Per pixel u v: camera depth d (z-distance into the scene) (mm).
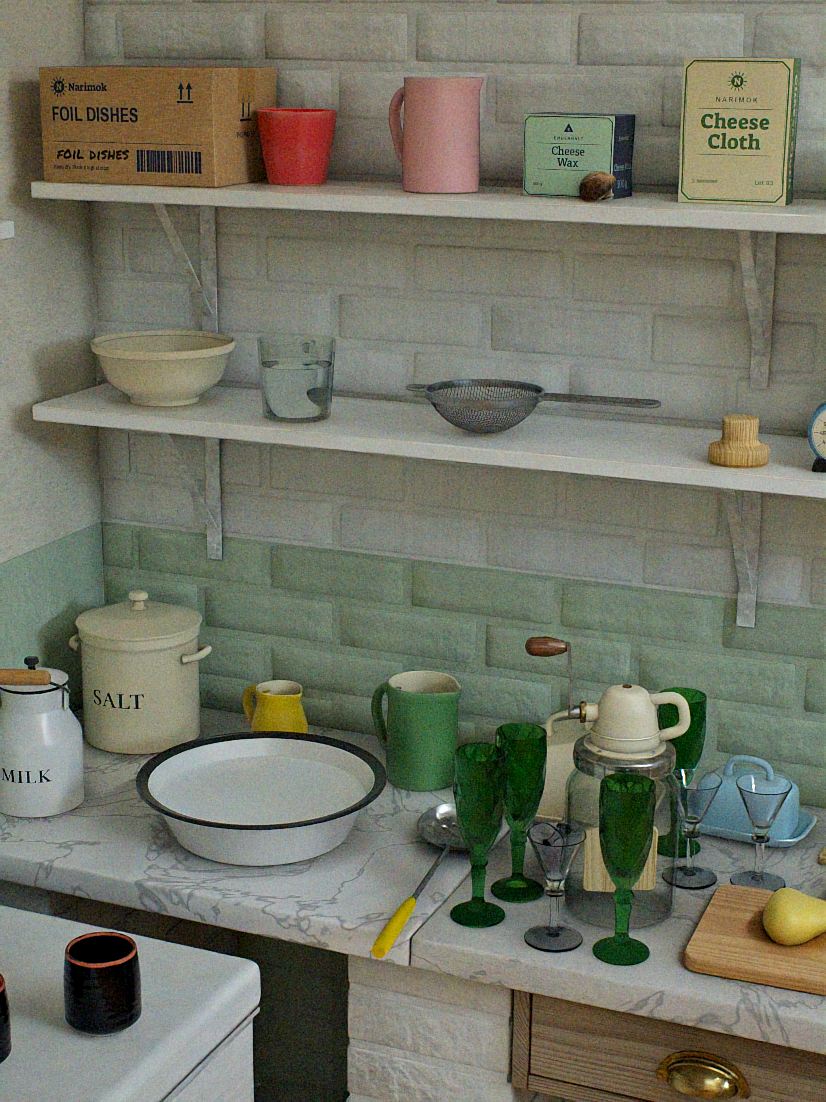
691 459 2244
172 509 2786
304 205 2337
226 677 2823
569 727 2487
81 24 2647
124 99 2419
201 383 2523
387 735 2546
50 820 2427
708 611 2489
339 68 2514
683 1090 2049
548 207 2212
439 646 2664
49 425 2686
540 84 2406
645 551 2505
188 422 2457
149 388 2503
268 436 2414
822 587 2419
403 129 2351
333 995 2886
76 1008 1903
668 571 2497
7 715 2427
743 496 2426
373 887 2243
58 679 2437
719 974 2028
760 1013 1967
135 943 1931
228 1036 2026
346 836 2362
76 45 2641
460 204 2255
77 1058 1879
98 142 2449
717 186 2218
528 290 2481
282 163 2435
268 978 2926
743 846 2364
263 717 2613
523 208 2225
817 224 2092
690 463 2223
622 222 2181
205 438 2726
